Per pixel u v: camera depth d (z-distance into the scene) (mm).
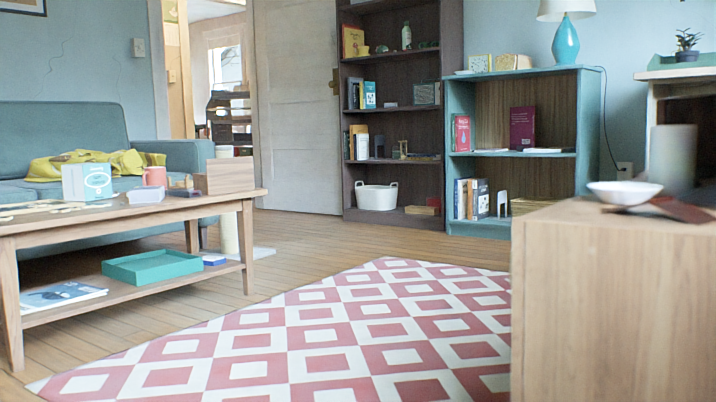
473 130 3485
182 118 5710
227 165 2088
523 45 3292
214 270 2116
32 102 2943
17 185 2592
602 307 703
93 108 3172
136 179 2744
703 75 2315
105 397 1387
